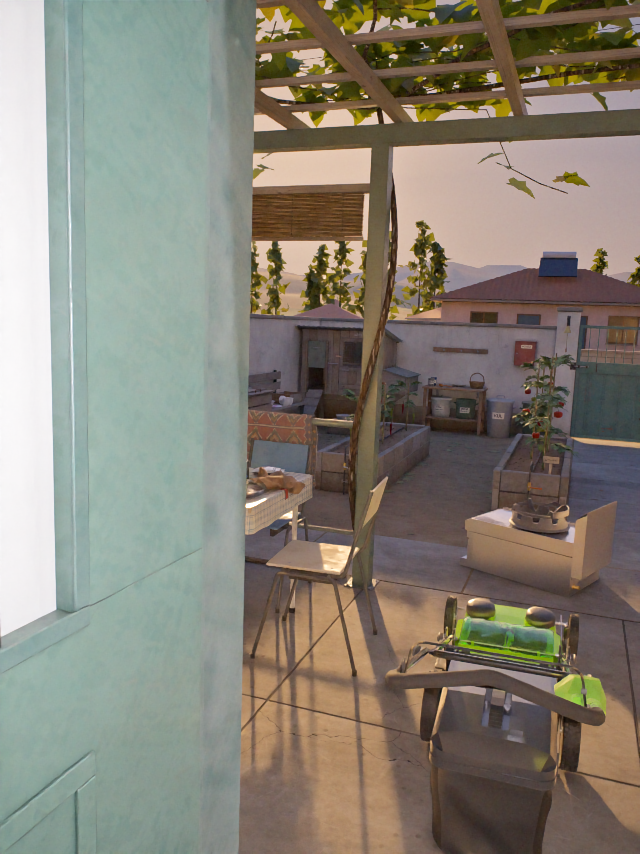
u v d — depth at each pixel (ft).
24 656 1.853
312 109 12.605
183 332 2.426
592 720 4.821
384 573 14.530
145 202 2.170
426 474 24.321
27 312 1.868
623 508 20.638
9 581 1.895
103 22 1.931
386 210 12.709
